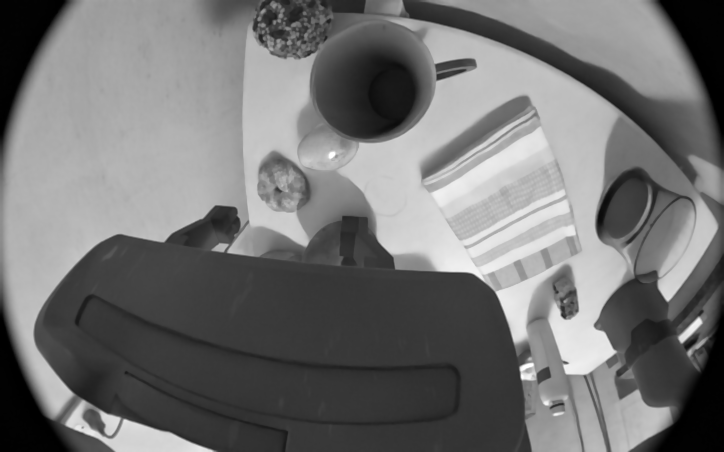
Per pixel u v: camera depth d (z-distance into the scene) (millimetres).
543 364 255
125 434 151
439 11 242
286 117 283
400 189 293
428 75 104
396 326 63
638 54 75
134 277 58
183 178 295
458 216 271
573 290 243
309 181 325
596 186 197
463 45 181
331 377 50
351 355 54
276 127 294
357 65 168
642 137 135
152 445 207
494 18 201
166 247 74
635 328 175
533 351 293
